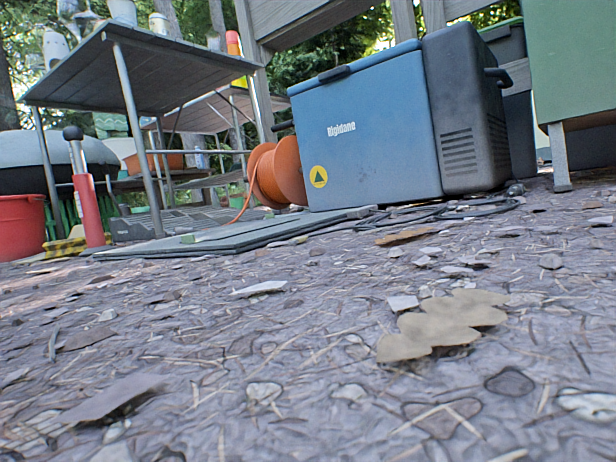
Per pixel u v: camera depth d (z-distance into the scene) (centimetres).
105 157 184.3
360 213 75.0
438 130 80.1
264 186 122.4
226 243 52.7
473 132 76.0
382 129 87.6
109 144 266.8
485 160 75.8
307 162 101.9
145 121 434.6
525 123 125.0
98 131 392.3
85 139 181.7
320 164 99.5
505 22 121.6
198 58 131.7
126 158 256.9
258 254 46.5
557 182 63.2
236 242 51.8
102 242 97.8
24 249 130.3
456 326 15.2
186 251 58.8
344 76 92.0
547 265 22.4
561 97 60.0
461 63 75.3
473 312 16.2
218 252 52.6
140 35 110.9
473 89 74.9
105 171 136.3
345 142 94.0
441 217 51.1
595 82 57.2
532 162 126.8
